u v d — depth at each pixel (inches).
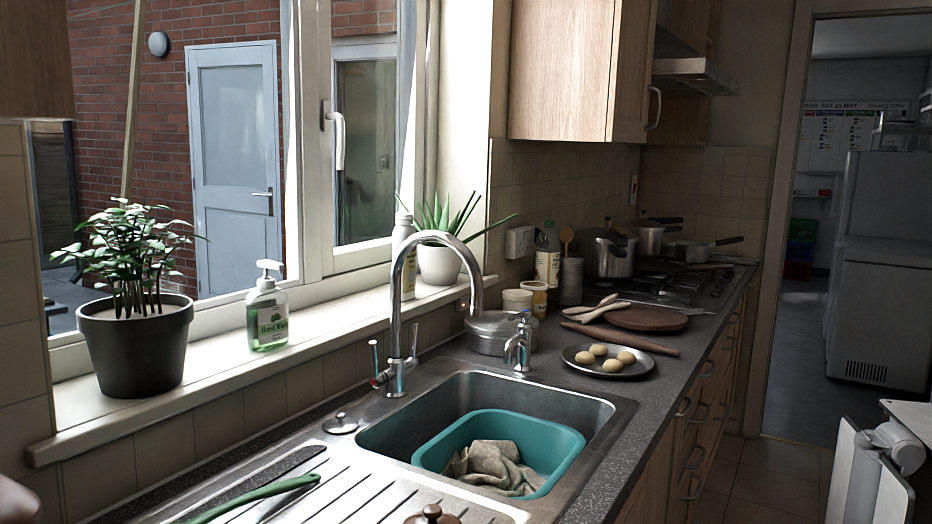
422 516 34.29
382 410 48.49
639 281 90.16
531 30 69.57
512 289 73.16
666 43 81.47
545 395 54.38
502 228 74.49
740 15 113.85
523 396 55.45
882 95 262.64
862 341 149.70
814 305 231.66
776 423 131.10
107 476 34.57
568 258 80.39
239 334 48.73
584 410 52.71
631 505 49.19
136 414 34.74
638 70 73.91
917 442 48.04
